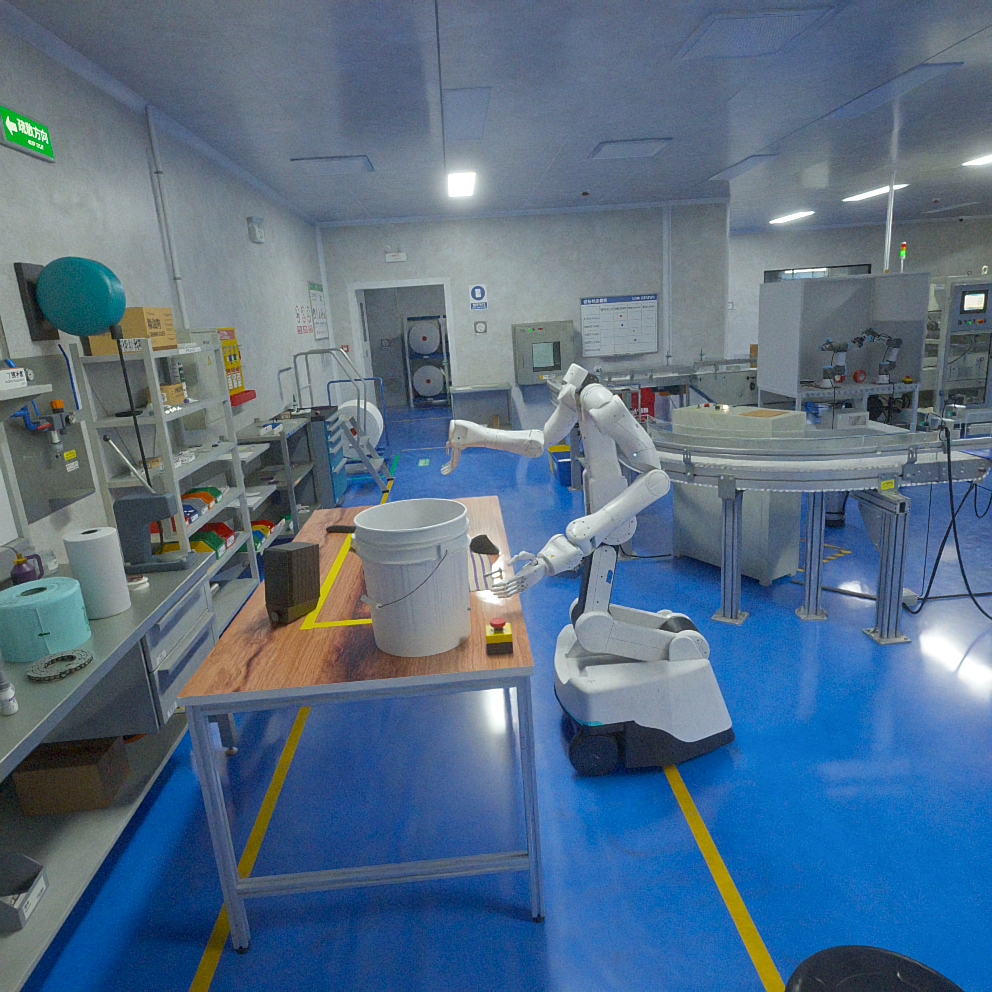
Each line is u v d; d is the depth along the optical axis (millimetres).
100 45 3171
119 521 2466
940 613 3641
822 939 1854
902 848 2136
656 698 2481
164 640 2270
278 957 1910
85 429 3139
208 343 4421
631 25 3355
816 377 7812
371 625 2042
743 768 2547
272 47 3325
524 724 1801
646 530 5298
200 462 3580
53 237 3008
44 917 1832
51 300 2770
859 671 3141
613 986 1764
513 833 2306
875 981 1228
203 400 3813
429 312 14002
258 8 2913
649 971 1797
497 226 9218
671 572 4441
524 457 8265
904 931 1860
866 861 2096
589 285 9487
